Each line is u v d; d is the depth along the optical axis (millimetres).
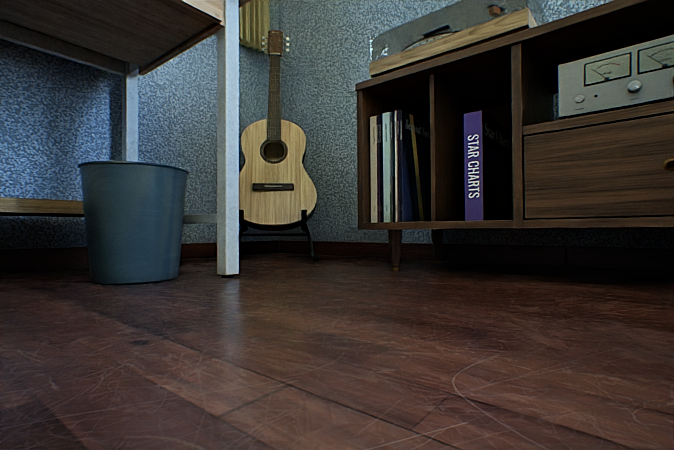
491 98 1163
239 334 430
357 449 204
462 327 454
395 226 1012
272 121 1625
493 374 307
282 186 1550
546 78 1012
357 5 1677
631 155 694
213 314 533
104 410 251
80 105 1290
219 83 953
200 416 241
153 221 848
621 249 1059
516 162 819
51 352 372
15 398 273
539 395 269
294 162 1591
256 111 1884
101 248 824
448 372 312
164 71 1521
